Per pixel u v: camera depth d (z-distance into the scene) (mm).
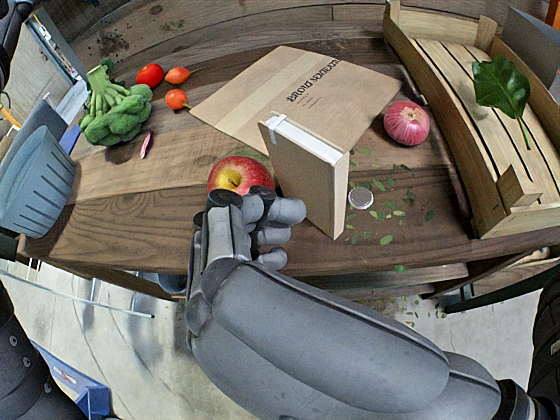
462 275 576
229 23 563
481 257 249
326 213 238
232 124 399
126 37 549
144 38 568
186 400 938
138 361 1059
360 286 632
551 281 171
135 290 881
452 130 272
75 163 488
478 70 293
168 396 955
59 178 403
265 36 549
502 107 241
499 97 253
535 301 771
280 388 52
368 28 498
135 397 962
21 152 410
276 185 333
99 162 455
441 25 387
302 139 180
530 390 66
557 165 239
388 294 860
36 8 254
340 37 489
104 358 1085
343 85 396
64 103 3163
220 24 564
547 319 111
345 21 532
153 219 350
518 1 283
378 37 472
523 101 213
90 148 495
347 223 291
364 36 479
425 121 284
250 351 58
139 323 1157
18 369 60
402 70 400
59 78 3120
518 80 224
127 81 622
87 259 346
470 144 234
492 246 237
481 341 798
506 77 245
